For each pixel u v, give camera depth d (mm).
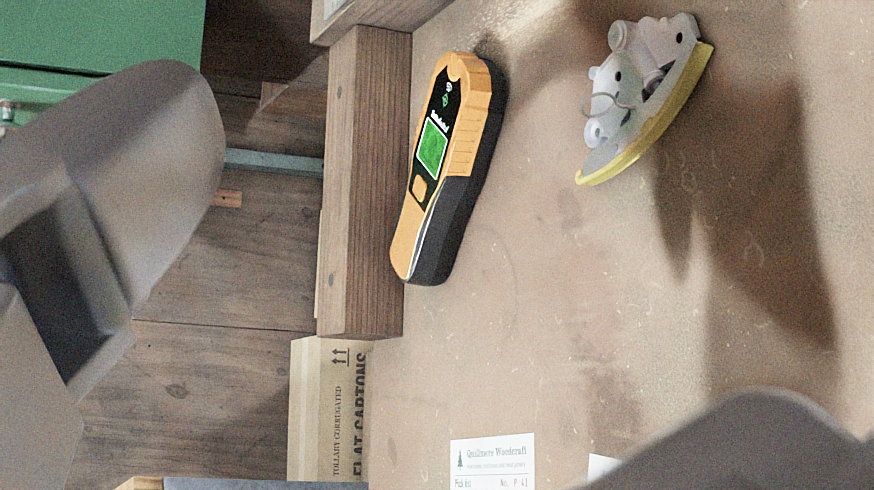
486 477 632
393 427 768
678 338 478
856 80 387
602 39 560
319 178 2906
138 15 812
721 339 450
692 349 468
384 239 772
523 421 600
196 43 828
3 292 100
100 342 124
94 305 123
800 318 407
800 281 409
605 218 544
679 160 490
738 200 449
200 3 834
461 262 692
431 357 720
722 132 462
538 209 607
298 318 2833
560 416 564
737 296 444
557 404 568
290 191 2873
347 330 751
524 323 610
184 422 2673
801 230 411
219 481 1207
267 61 1115
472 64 651
